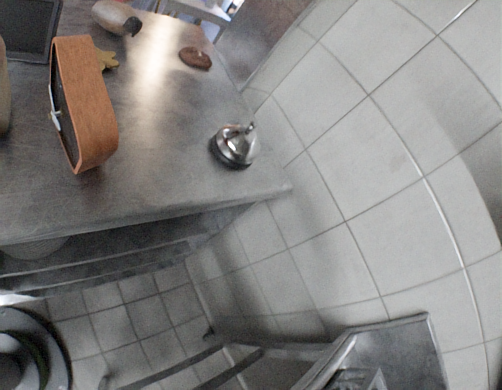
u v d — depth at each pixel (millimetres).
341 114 435
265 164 412
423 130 313
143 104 307
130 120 278
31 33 165
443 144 289
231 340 767
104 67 275
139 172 250
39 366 379
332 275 487
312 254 528
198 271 1042
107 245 403
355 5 353
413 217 343
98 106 140
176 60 427
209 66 478
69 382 460
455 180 278
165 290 1008
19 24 142
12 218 127
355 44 379
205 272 983
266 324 690
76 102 125
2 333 330
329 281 494
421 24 266
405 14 282
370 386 246
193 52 454
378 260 400
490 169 226
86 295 749
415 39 285
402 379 303
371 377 267
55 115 149
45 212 155
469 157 255
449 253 288
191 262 1093
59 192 174
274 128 581
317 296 523
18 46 163
